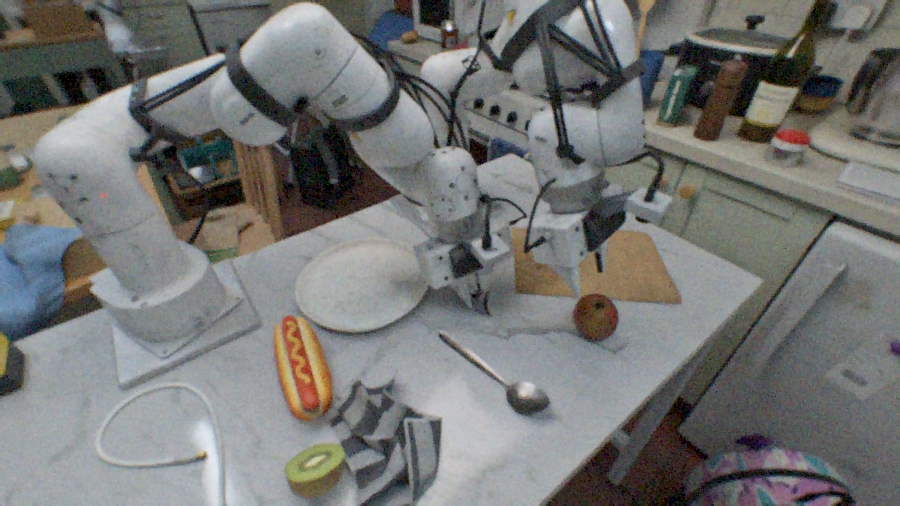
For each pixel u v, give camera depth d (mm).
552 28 388
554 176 447
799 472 799
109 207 437
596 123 411
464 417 477
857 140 842
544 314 602
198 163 2249
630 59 386
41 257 749
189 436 461
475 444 452
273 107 397
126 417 479
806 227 826
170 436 461
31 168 1131
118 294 516
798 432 953
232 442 455
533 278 661
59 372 528
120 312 507
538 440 455
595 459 1244
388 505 401
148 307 501
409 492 407
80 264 804
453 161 497
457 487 417
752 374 987
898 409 777
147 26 2907
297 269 684
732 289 641
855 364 802
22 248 750
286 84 396
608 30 380
